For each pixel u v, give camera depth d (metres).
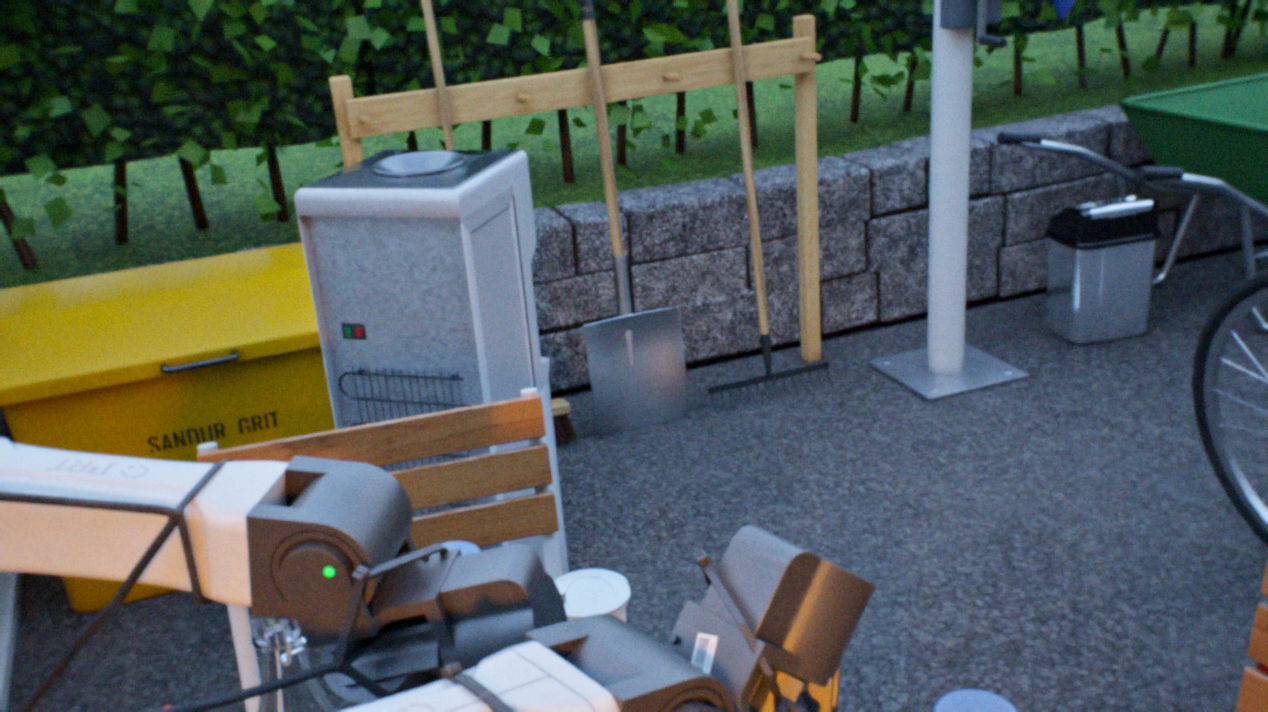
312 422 2.893
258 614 0.658
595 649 0.545
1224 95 4.171
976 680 2.399
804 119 3.613
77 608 2.872
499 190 2.355
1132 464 3.136
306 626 0.649
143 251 3.685
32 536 0.668
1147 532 2.842
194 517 0.648
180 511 0.638
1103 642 2.483
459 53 3.566
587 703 0.499
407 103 3.188
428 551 0.681
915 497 3.059
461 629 0.661
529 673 0.517
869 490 3.107
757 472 3.240
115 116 3.421
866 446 3.330
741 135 3.482
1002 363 3.736
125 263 3.581
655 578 2.808
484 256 2.313
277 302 2.888
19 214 4.203
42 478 0.668
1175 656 2.431
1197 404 2.702
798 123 3.636
